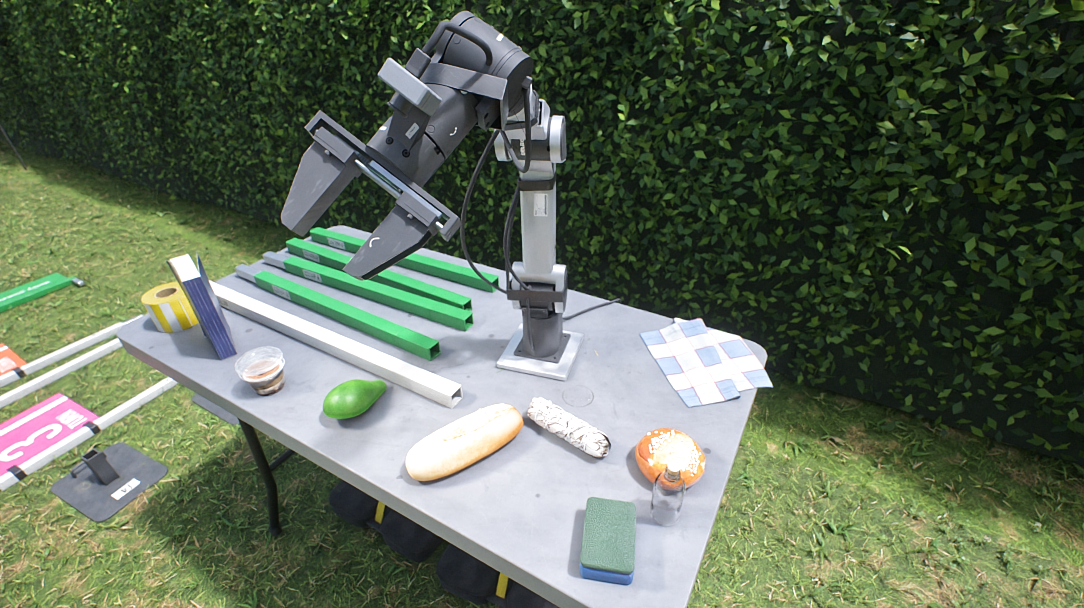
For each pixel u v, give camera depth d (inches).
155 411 74.40
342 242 52.26
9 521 59.74
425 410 33.40
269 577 53.64
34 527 59.03
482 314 42.56
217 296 43.74
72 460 67.12
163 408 74.62
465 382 35.59
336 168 16.66
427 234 17.61
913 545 55.27
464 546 26.67
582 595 23.39
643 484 28.33
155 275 108.20
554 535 25.88
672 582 23.81
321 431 32.04
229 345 37.99
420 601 51.32
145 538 57.62
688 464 27.44
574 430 29.85
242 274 47.80
